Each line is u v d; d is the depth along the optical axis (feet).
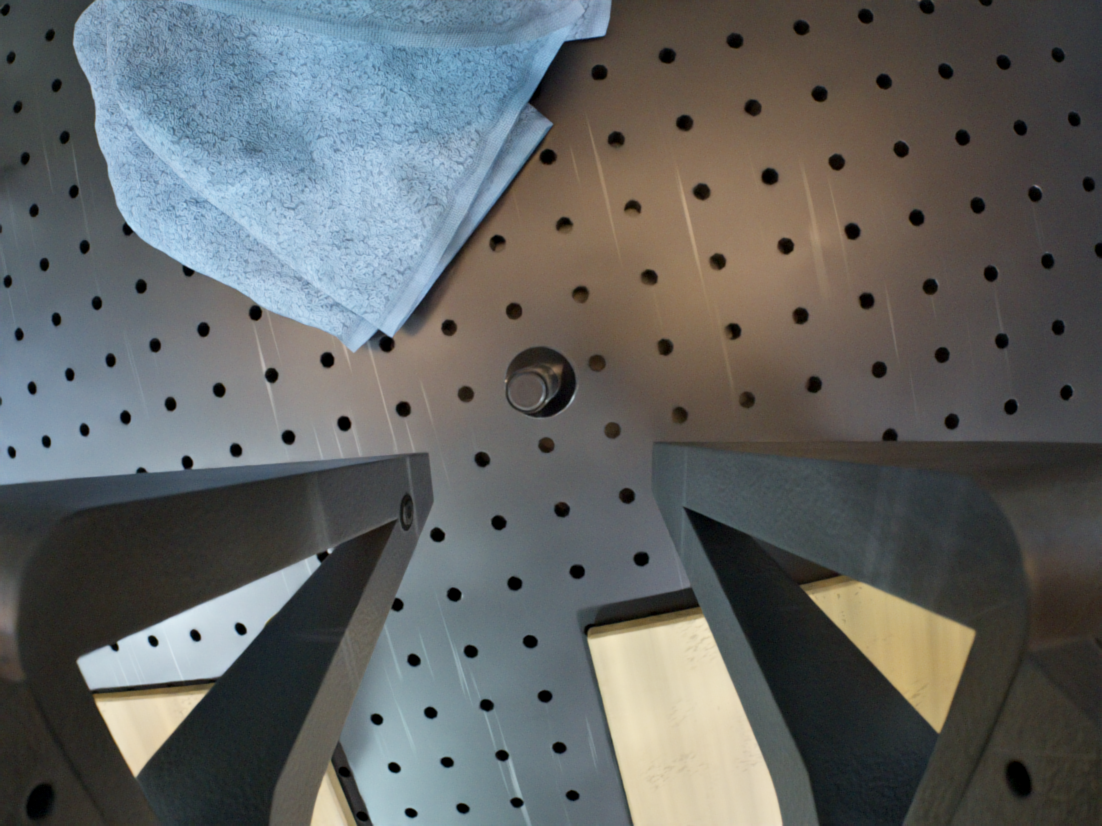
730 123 0.639
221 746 0.185
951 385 0.652
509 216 0.675
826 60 0.618
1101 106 0.588
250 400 0.734
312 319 0.666
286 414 0.732
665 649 0.696
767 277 0.657
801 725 0.185
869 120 0.623
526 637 0.764
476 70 0.608
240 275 0.660
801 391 0.670
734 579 0.246
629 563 0.716
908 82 0.612
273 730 0.191
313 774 0.198
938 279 0.638
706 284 0.665
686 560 0.290
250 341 0.724
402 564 0.298
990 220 0.623
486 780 0.775
